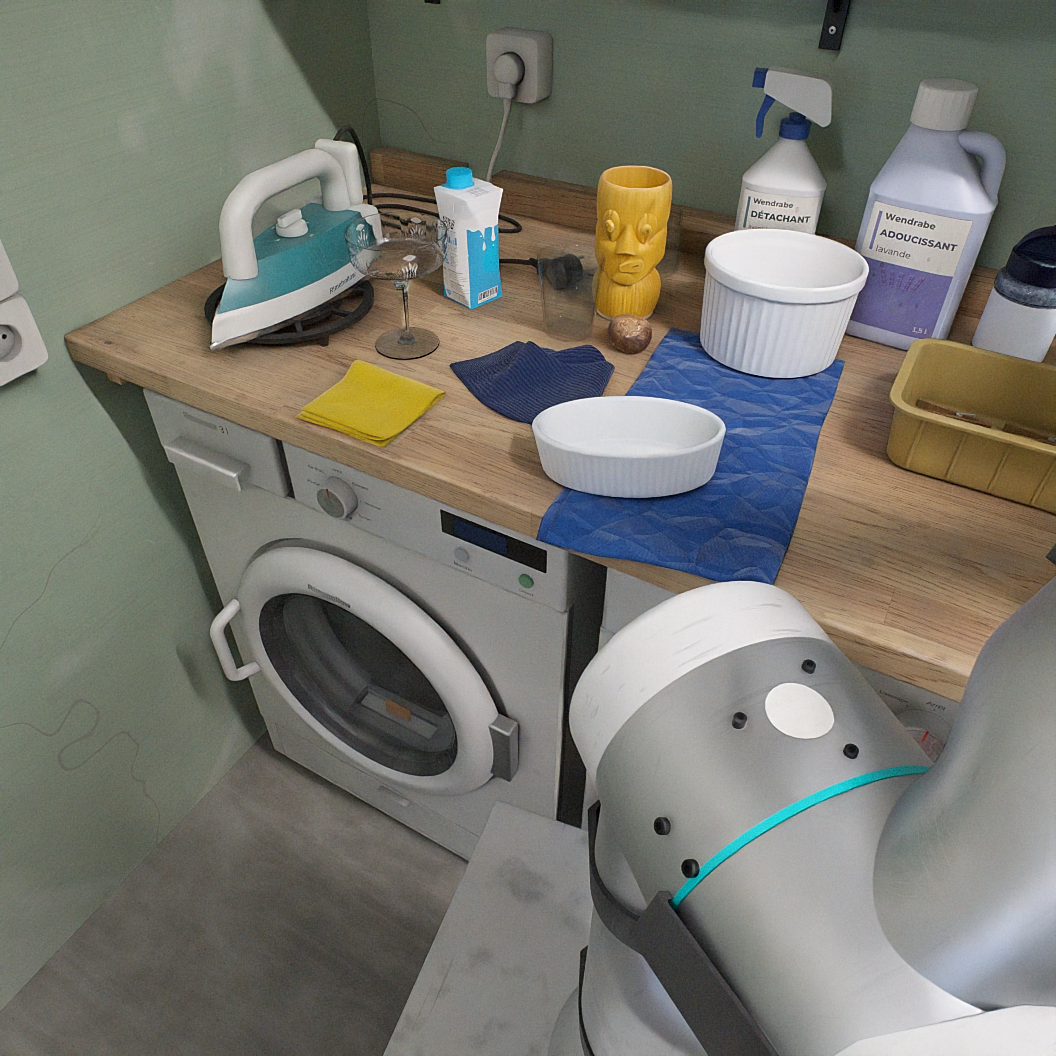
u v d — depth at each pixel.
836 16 0.922
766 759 0.276
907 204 0.852
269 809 1.484
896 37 0.912
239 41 1.042
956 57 0.895
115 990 1.254
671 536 0.698
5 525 0.982
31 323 0.884
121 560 1.155
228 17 1.017
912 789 0.258
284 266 0.919
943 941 0.221
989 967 0.214
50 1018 1.224
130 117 0.949
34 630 1.068
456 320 0.991
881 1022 0.221
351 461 0.818
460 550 0.883
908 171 0.840
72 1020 1.222
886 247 0.887
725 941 0.258
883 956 0.229
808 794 0.265
